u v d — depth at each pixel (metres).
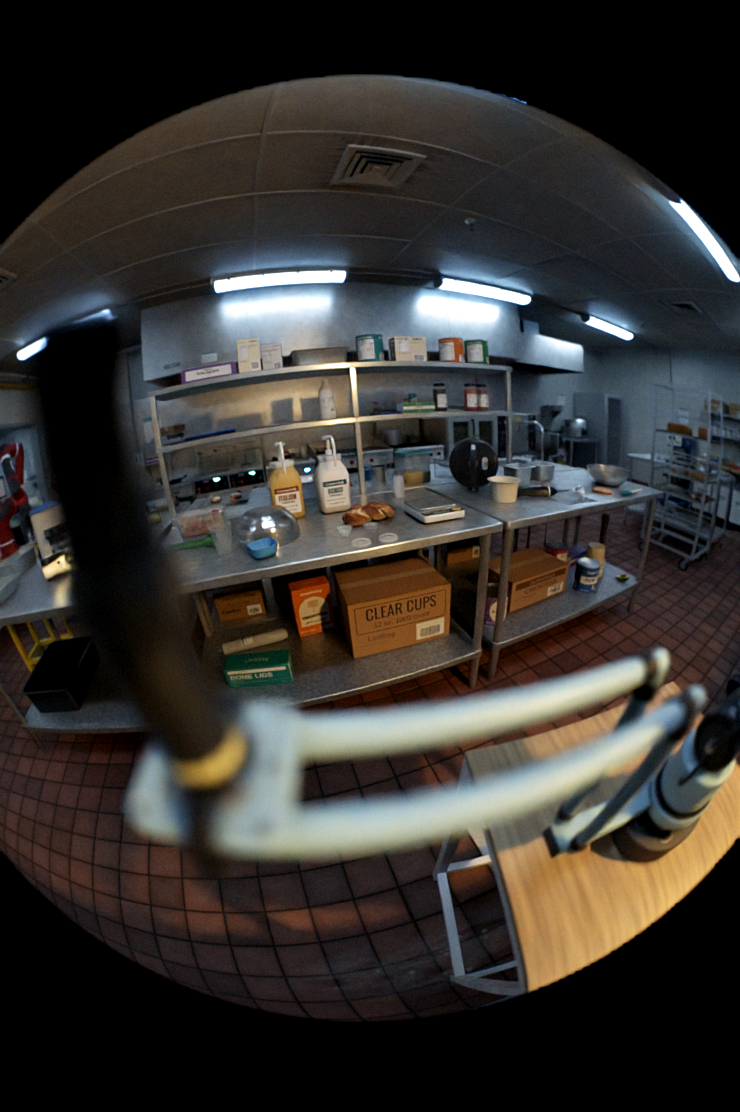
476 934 0.514
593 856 0.242
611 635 1.797
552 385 5.225
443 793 0.099
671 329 2.712
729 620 1.526
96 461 0.052
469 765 0.444
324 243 1.933
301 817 0.087
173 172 0.668
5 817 0.495
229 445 3.977
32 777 0.889
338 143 0.755
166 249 1.455
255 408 4.117
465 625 2.156
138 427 3.716
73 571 0.055
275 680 1.429
